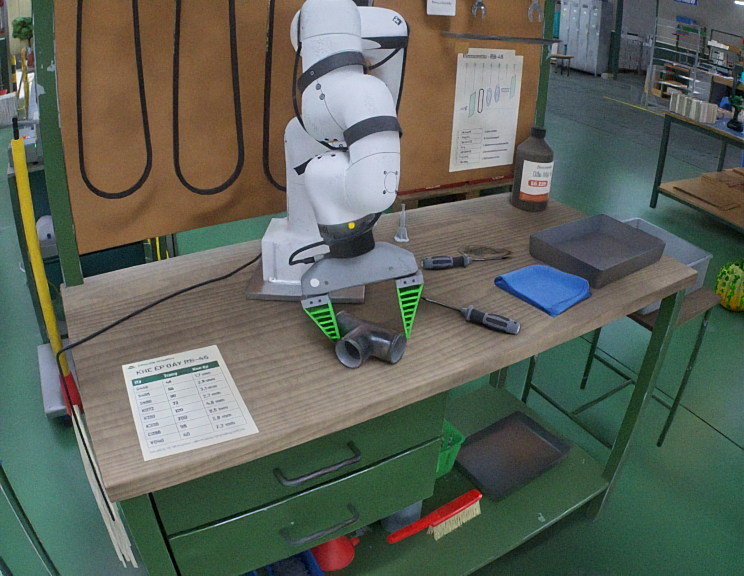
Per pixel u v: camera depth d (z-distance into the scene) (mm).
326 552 1237
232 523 800
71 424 1817
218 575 837
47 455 1681
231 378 801
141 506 661
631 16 15698
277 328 919
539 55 1359
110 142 939
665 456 1788
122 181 982
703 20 9219
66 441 1753
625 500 1625
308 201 971
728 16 8697
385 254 785
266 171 1074
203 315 944
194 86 977
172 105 971
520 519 1377
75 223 965
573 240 1275
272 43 967
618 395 2095
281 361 842
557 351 2354
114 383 773
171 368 812
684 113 3592
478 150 1390
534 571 1413
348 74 701
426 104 1254
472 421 1713
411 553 1286
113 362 816
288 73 1060
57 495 1539
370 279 798
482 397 1815
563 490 1461
